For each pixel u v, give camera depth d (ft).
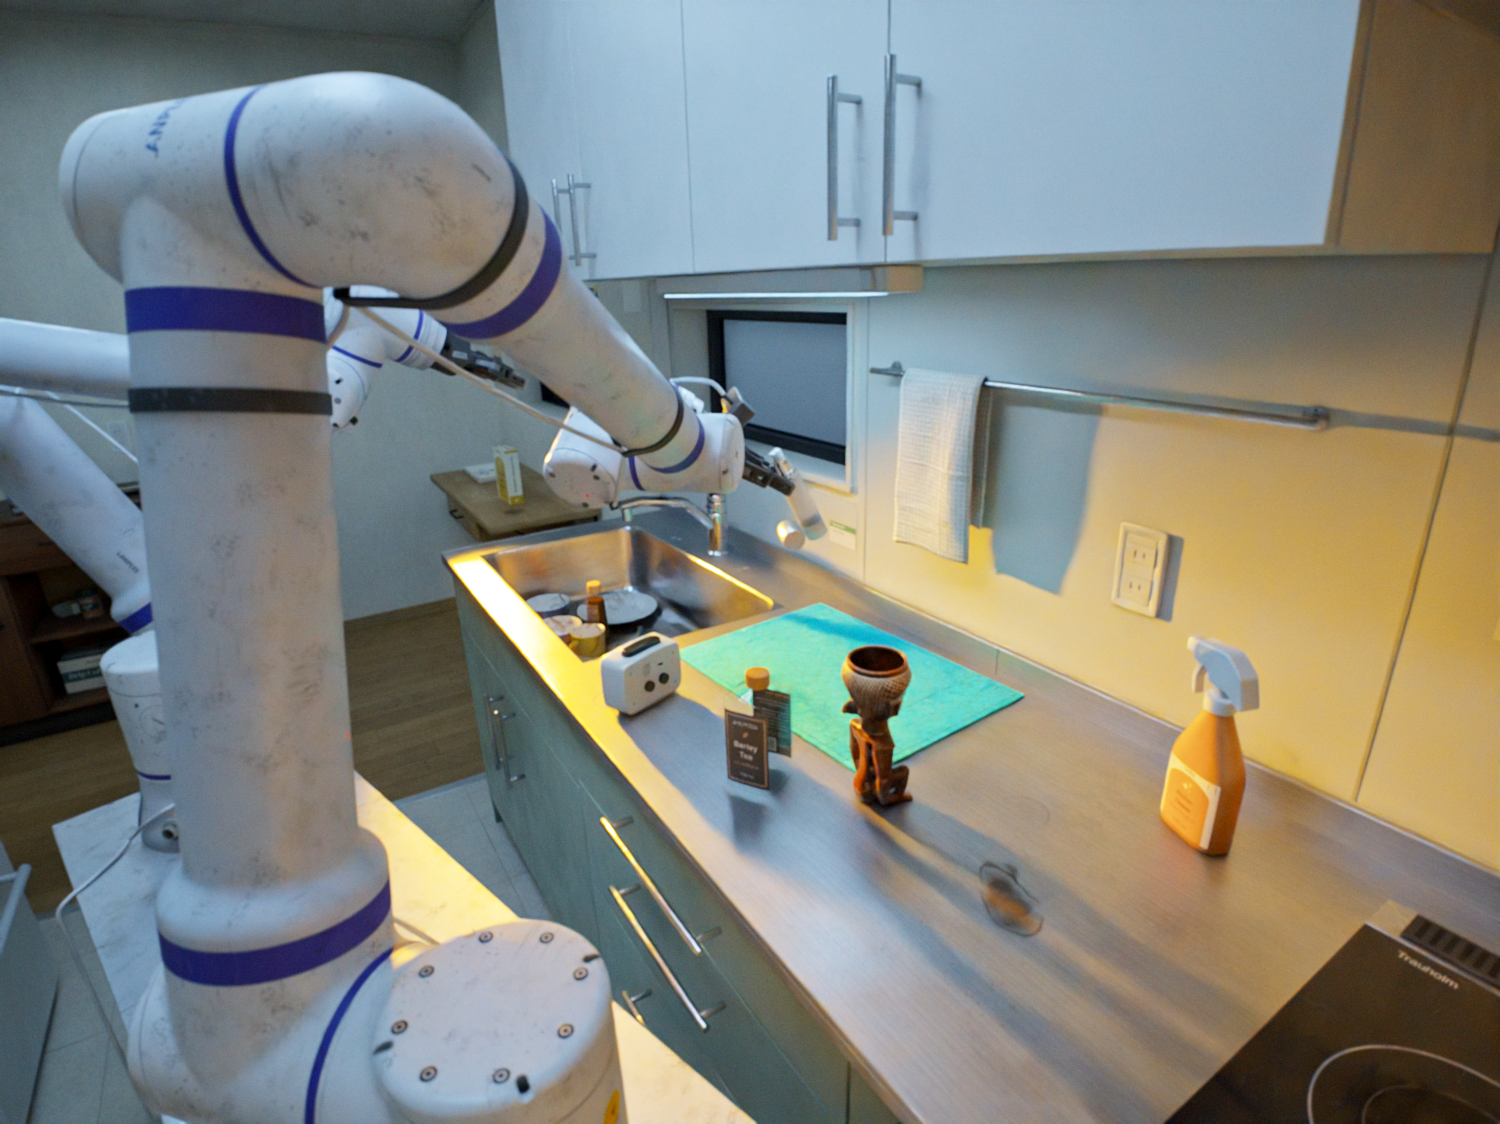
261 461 1.599
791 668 4.449
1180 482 3.253
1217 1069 2.104
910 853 3.000
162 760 3.490
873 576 5.142
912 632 4.857
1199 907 2.671
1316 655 2.922
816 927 2.668
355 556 11.828
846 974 2.477
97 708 9.507
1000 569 4.202
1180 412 3.053
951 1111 2.038
